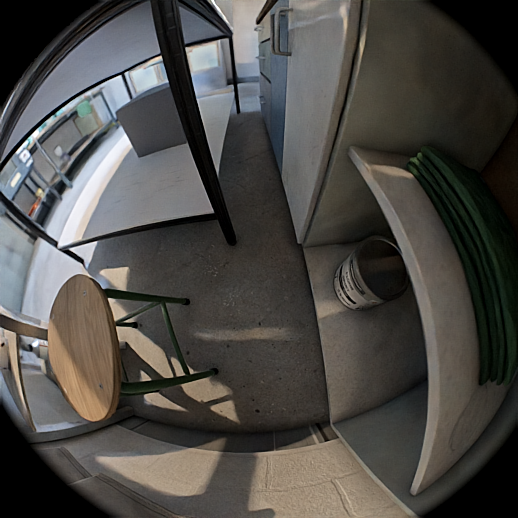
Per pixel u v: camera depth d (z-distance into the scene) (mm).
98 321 180
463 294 122
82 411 98
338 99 167
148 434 285
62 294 193
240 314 592
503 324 56
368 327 450
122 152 770
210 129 752
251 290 629
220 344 547
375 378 378
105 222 508
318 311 479
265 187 845
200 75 1678
